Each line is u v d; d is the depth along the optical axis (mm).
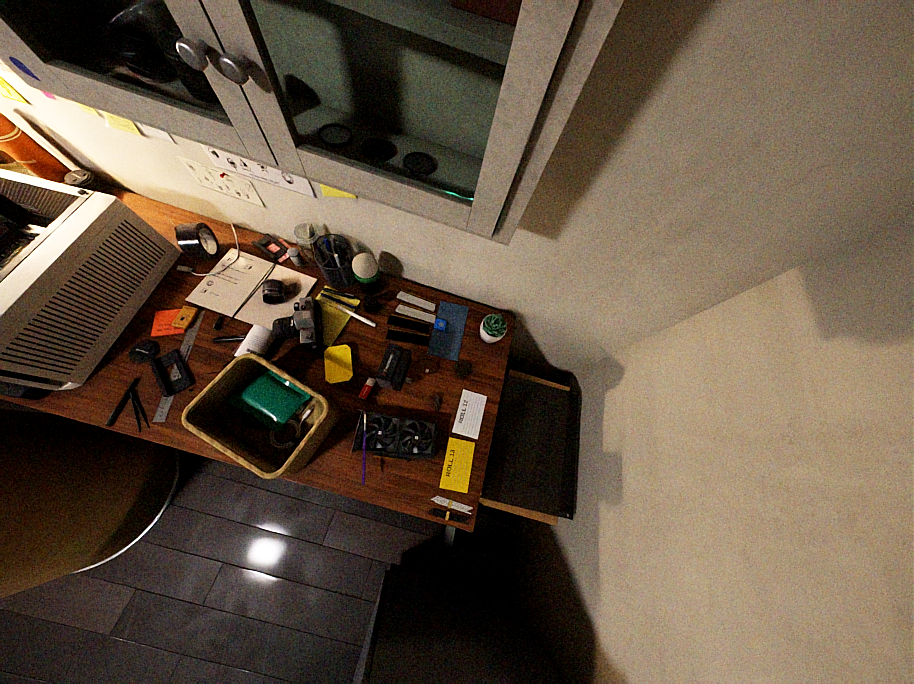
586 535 889
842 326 457
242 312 797
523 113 273
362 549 1231
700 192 472
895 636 330
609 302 789
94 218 631
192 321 768
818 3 285
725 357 629
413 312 890
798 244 507
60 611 1017
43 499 776
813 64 321
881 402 394
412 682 610
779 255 535
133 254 720
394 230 757
